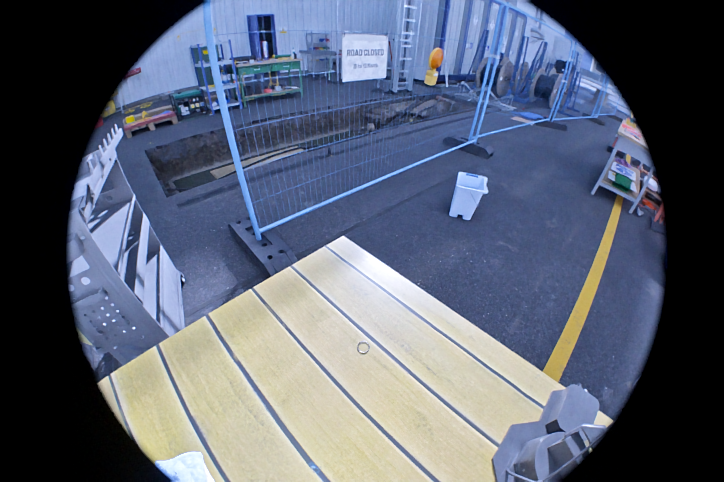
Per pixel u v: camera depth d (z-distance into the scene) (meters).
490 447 0.461
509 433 0.472
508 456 0.440
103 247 0.955
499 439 0.472
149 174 2.990
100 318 0.875
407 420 0.501
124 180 1.163
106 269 0.793
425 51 8.150
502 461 0.434
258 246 1.863
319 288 0.745
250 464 0.426
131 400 0.476
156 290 1.252
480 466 0.437
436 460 0.447
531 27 13.729
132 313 0.950
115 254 0.929
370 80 8.587
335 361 0.588
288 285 0.748
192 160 4.234
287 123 5.124
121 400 0.470
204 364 0.561
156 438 0.430
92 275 0.773
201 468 0.379
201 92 5.080
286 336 0.629
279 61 5.301
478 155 3.715
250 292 0.723
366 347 0.617
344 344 0.621
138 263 1.037
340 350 0.609
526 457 0.402
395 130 4.395
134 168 3.135
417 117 6.454
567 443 0.345
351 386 0.548
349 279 0.775
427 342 0.633
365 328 0.655
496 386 0.554
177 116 4.945
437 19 7.283
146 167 3.146
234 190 2.707
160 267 1.330
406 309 0.703
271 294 0.721
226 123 1.371
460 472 0.430
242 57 5.104
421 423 0.497
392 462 0.444
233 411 0.493
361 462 0.442
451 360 0.600
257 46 7.291
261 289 0.733
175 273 1.575
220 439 0.452
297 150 4.962
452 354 0.611
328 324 0.659
